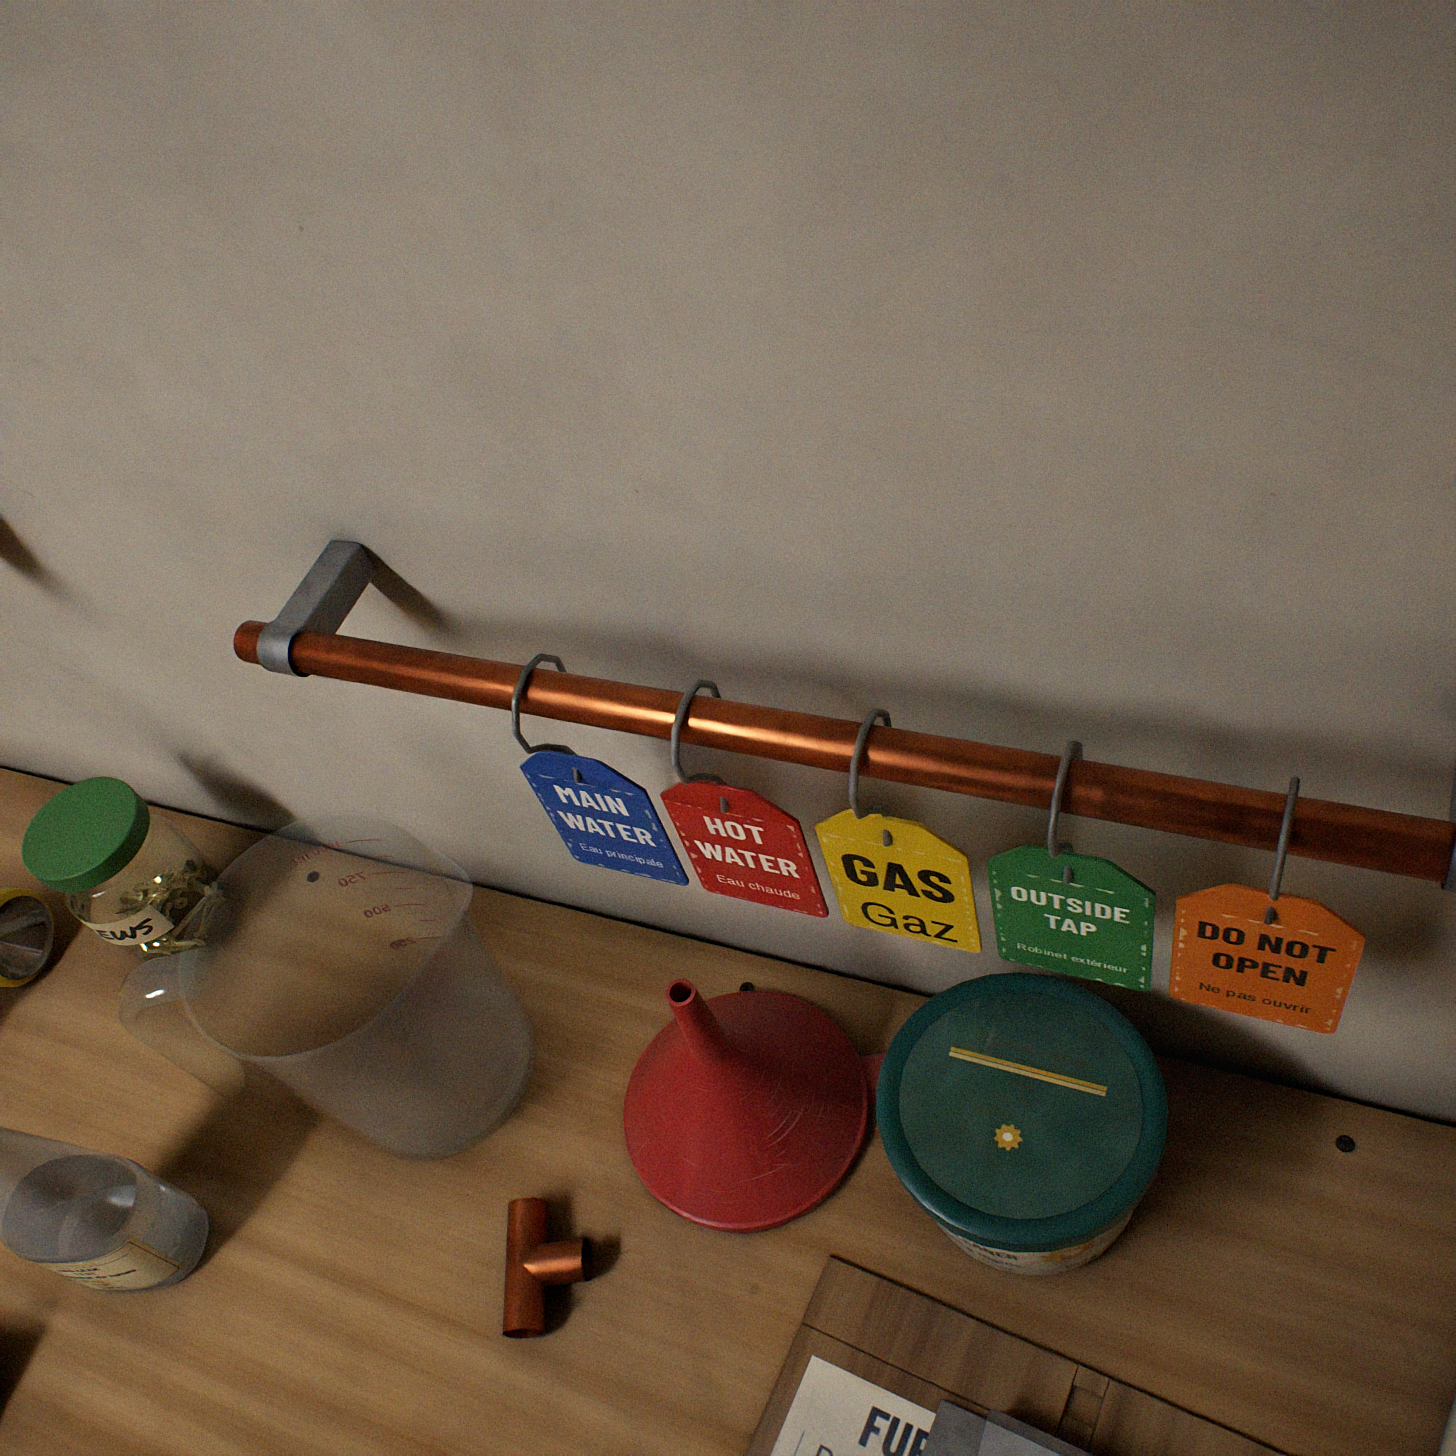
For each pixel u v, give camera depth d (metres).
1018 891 0.436
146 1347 0.627
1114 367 0.317
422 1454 0.571
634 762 0.567
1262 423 0.315
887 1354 0.550
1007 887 0.437
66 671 0.720
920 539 0.390
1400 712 0.376
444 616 0.526
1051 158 0.281
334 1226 0.642
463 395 0.413
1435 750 0.383
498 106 0.321
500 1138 0.649
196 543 0.552
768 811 0.455
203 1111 0.697
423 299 0.385
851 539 0.401
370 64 0.325
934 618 0.417
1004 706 0.441
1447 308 0.276
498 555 0.478
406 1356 0.597
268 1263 0.638
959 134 0.284
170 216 0.395
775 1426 0.543
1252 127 0.261
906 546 0.395
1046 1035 0.534
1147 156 0.273
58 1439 0.611
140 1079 0.717
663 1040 0.633
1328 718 0.389
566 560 0.465
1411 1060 0.532
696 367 0.367
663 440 0.396
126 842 0.679
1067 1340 0.540
